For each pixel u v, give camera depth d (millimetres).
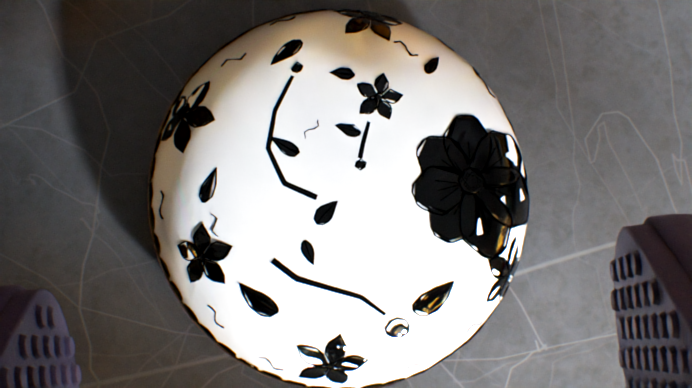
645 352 131
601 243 214
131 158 199
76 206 196
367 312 176
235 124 177
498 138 186
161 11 204
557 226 213
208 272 175
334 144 179
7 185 195
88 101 199
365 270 177
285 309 174
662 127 220
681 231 133
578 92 218
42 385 135
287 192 176
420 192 180
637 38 222
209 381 196
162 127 185
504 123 188
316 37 182
